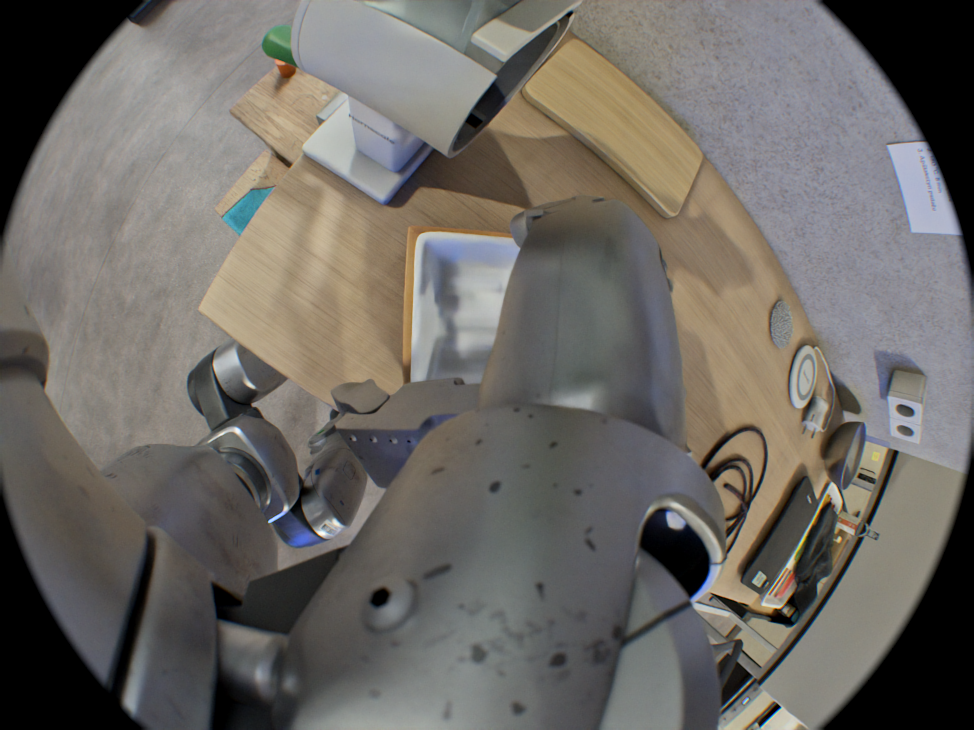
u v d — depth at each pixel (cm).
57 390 76.9
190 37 70.3
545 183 28.4
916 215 13.6
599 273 6.5
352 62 9.6
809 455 46.1
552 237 8.3
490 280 26.1
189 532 17.4
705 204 32.9
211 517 21.0
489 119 16.3
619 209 8.3
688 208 32.3
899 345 26.4
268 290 24.4
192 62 74.8
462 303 25.9
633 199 30.6
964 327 13.0
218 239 93.6
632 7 20.1
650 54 24.6
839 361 41.4
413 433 8.8
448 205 26.8
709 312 34.5
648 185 29.3
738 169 30.7
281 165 74.8
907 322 22.9
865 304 28.6
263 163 73.4
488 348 26.6
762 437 39.6
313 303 25.4
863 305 29.1
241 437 35.5
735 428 38.2
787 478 44.5
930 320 18.7
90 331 81.3
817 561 63.5
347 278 25.8
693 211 32.5
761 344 37.7
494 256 24.5
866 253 23.5
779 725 115.1
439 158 26.1
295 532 43.1
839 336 37.5
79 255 74.7
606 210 8.5
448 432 5.1
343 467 53.7
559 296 6.7
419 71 9.5
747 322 36.5
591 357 5.7
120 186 76.9
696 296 33.8
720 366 36.0
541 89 25.7
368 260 26.0
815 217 26.9
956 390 17.6
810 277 34.8
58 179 61.7
